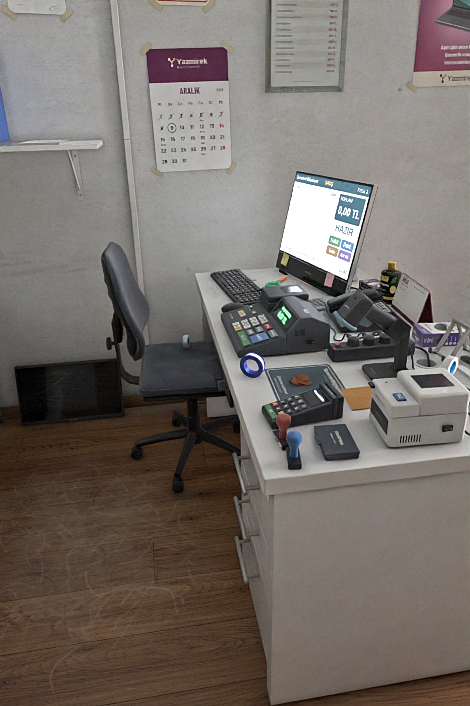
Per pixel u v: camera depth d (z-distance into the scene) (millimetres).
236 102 2251
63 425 2616
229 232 2475
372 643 1319
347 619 1266
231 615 1615
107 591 1705
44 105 2142
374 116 2364
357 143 2401
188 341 2309
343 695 1389
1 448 2446
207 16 2105
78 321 2535
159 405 2775
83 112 2174
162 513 2030
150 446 2437
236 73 2205
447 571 1252
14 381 2609
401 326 1355
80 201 2314
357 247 1880
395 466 1083
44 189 2271
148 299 2546
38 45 2055
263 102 2267
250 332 1608
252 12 2124
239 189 2401
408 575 1236
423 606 1291
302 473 1060
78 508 2065
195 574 1760
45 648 1528
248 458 1422
